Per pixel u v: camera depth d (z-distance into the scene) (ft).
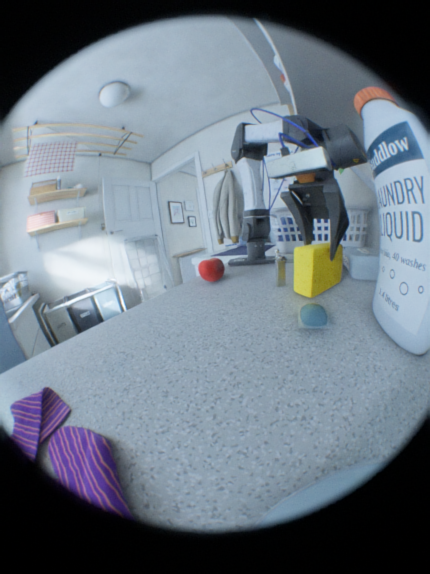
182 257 7.863
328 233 1.505
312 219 0.748
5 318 0.487
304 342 0.393
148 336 0.560
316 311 0.537
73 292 3.604
